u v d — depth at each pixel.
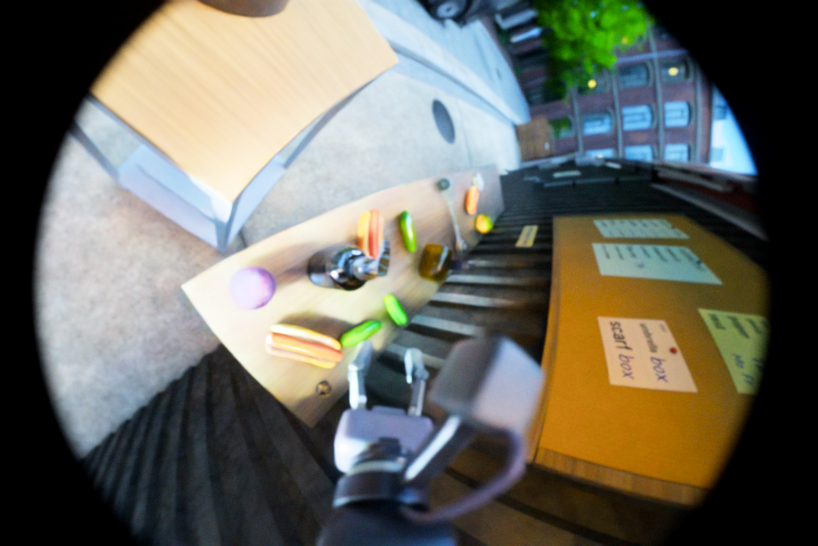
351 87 0.294
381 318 0.433
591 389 0.203
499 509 0.147
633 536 0.071
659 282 0.276
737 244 0.223
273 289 0.226
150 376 0.555
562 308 0.348
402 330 0.496
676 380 0.143
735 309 0.136
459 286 0.591
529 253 0.653
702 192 0.439
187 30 0.091
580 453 0.150
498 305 0.477
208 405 0.439
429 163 2.137
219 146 0.169
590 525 0.102
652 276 0.297
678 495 0.063
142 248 0.533
